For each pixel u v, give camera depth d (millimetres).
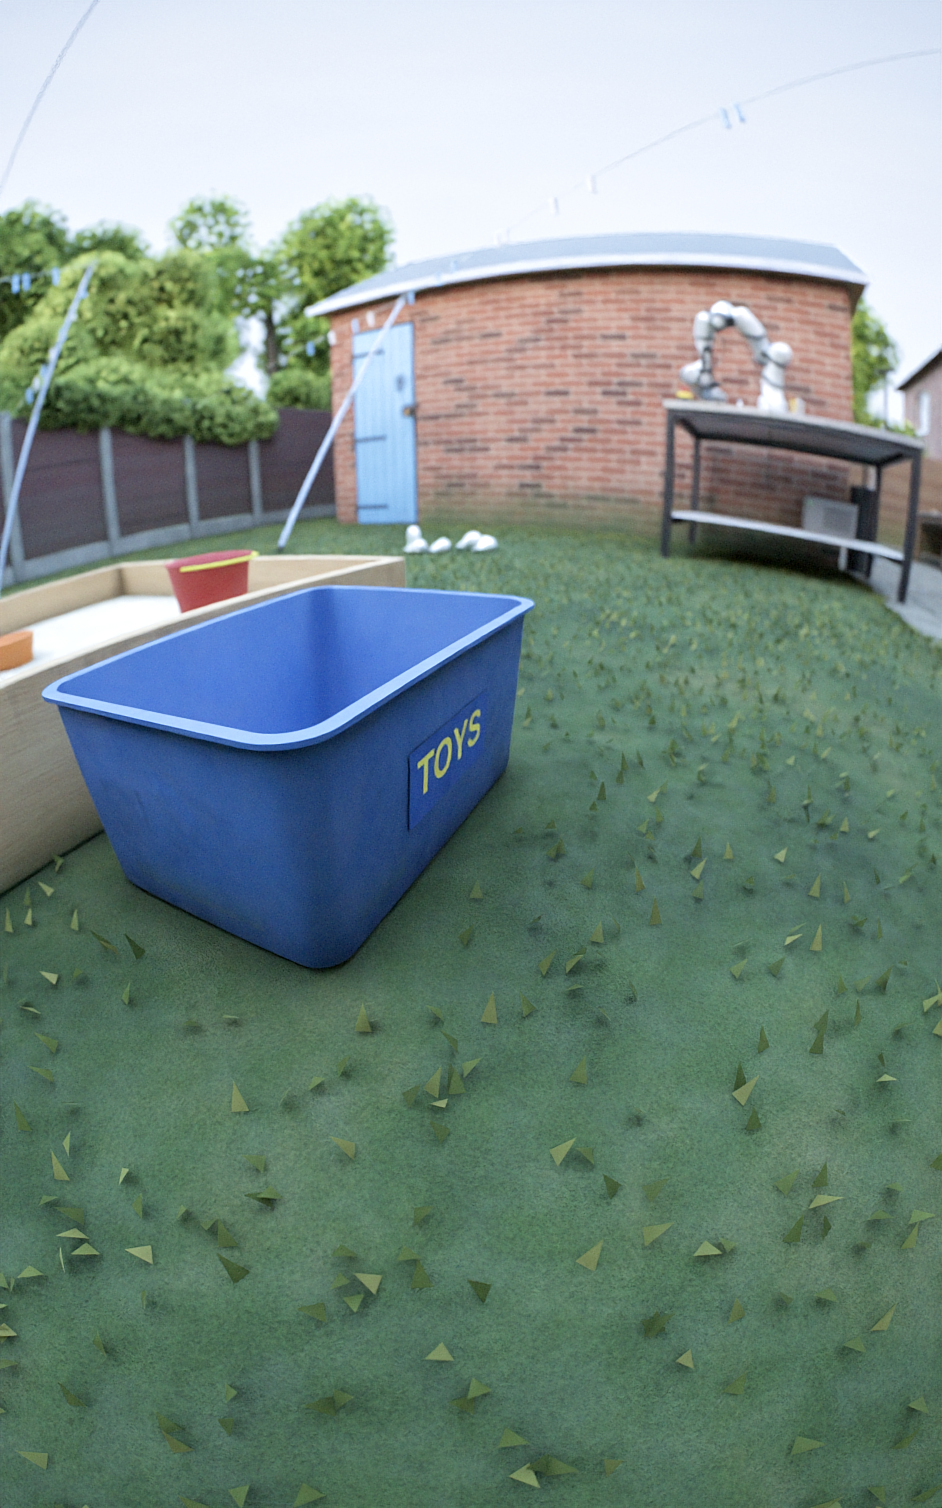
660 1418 143
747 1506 81
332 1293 216
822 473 3094
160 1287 203
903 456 2055
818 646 1313
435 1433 148
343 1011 394
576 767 721
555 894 507
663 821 606
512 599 644
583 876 528
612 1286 215
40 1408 113
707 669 1089
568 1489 114
